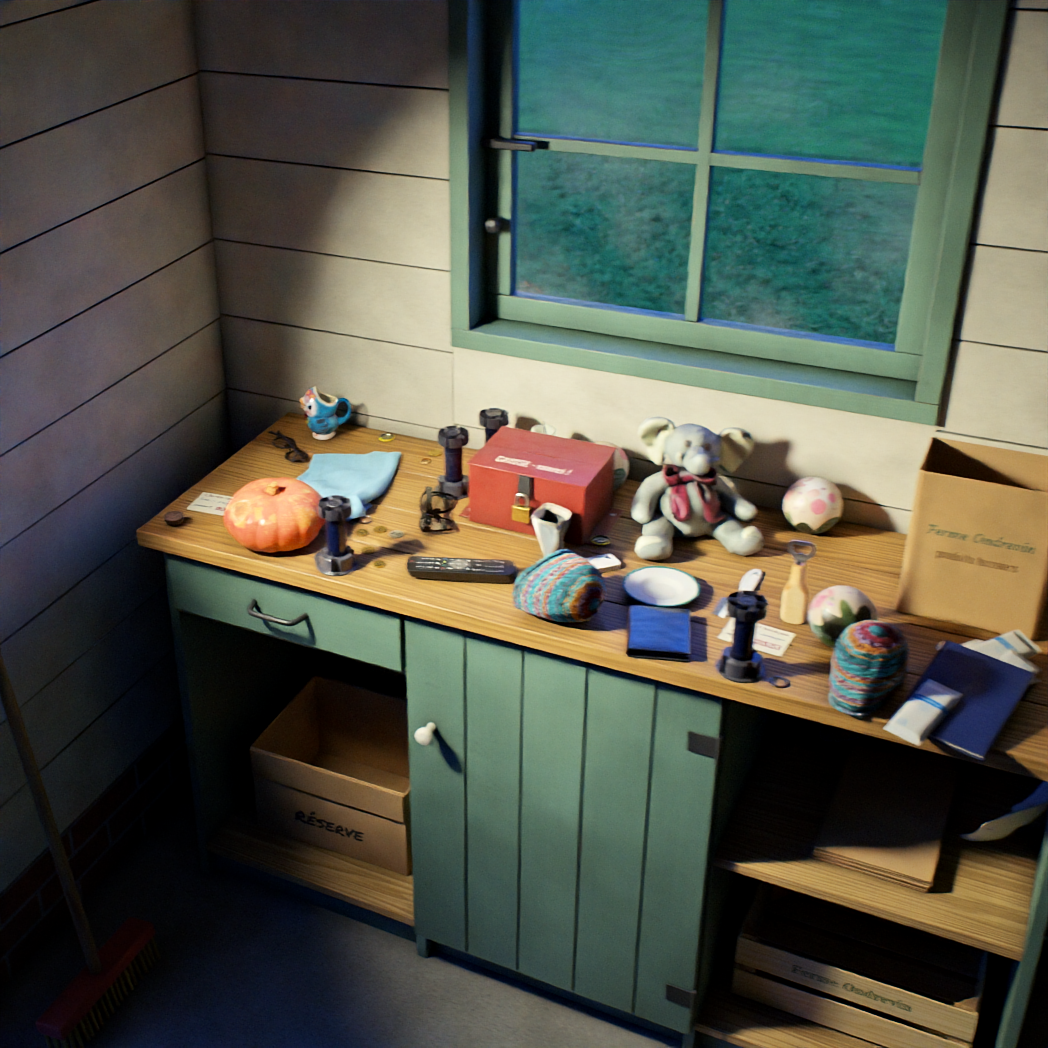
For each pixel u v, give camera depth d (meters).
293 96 2.746
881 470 2.503
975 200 2.234
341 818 2.948
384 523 2.639
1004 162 2.193
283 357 3.034
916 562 2.262
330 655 3.332
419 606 2.401
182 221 2.881
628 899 2.496
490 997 2.766
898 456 2.477
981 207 2.237
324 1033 2.706
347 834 2.960
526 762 2.471
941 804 2.444
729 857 2.389
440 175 2.668
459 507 2.681
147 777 3.170
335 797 2.919
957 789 2.508
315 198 2.822
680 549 2.514
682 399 2.628
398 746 3.170
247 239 2.946
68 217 2.563
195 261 2.949
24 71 2.391
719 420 2.610
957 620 2.270
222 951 2.898
